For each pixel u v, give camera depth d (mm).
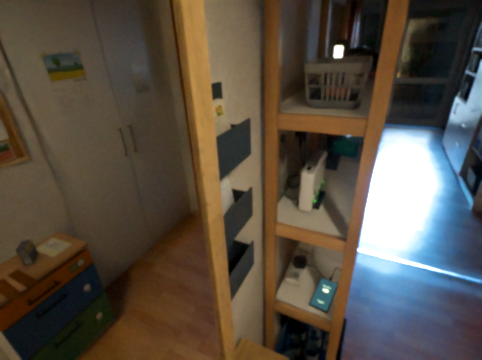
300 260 1108
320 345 1564
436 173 3560
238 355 795
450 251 2284
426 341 1627
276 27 595
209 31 460
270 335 1113
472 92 3338
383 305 1858
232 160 474
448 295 1904
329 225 827
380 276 2082
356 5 1532
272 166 755
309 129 665
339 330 918
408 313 1796
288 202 955
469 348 1580
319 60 838
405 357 1552
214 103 483
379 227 2614
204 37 197
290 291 1061
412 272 2102
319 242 800
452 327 1697
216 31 478
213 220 257
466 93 3757
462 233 2480
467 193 3009
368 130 601
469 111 3317
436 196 3060
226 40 512
